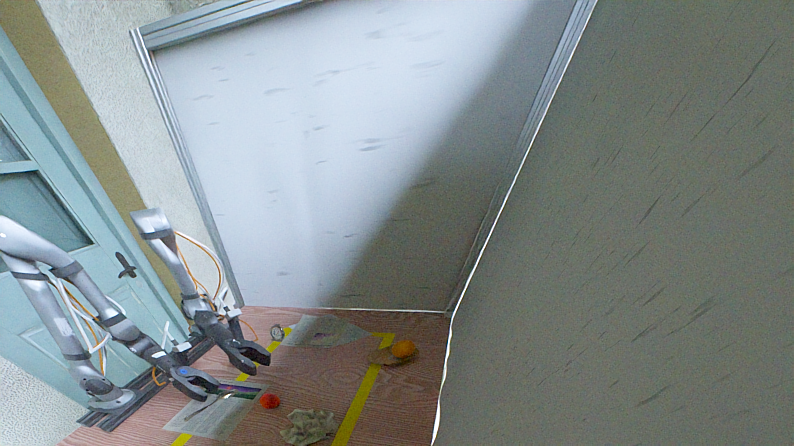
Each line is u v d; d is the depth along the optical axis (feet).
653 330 0.445
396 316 3.340
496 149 2.025
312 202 2.656
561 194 1.035
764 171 0.362
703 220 0.428
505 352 1.078
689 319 0.394
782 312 0.301
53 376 3.576
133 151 3.057
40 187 3.021
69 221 3.338
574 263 0.770
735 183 0.397
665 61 0.663
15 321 3.076
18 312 3.076
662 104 0.626
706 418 0.337
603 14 1.262
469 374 1.601
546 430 0.656
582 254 0.741
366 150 2.223
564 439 0.589
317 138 2.235
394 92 1.919
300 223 2.852
